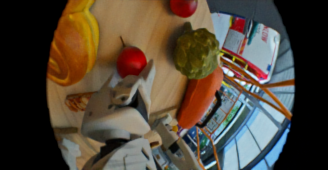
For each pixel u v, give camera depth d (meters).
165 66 0.186
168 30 0.139
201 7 0.153
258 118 1.872
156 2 0.091
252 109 2.535
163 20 0.119
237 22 1.589
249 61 1.441
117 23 0.074
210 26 0.226
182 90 0.317
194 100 0.288
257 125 1.716
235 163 1.626
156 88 0.203
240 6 0.153
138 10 0.083
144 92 0.068
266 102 0.337
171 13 0.120
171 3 0.088
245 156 1.369
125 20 0.080
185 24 0.145
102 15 0.053
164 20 0.121
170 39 0.154
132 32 0.097
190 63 0.117
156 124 0.248
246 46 1.477
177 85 0.269
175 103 0.335
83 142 0.077
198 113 0.310
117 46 0.092
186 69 0.132
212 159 3.764
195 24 0.176
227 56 2.149
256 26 0.259
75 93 0.060
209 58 0.110
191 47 0.113
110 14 0.060
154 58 0.153
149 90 0.080
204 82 0.242
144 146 0.054
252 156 1.035
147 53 0.136
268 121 1.116
